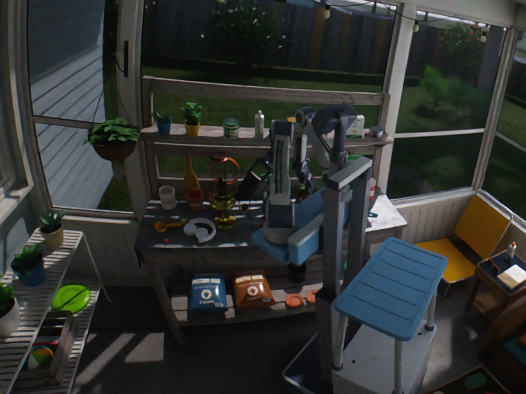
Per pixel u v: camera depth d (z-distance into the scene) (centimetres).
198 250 106.0
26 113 73.3
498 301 206.6
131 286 111.4
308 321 158.6
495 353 149.2
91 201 140.1
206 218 126.7
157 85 121.5
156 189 122.6
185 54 623.9
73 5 126.1
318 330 100.3
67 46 122.1
